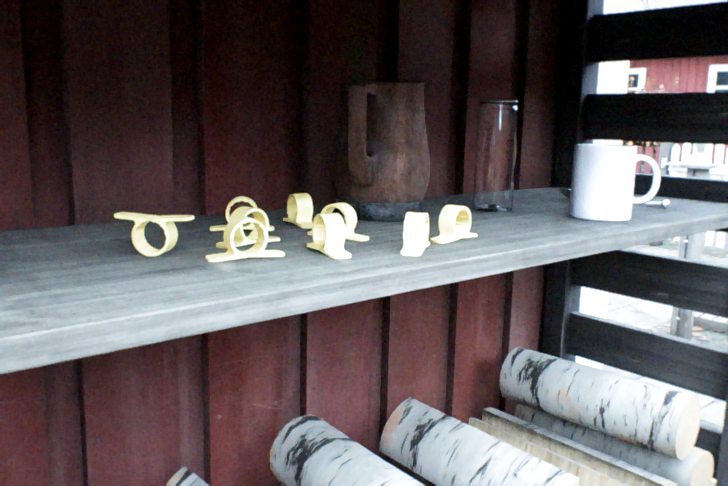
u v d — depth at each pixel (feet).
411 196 2.864
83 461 2.870
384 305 3.898
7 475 2.636
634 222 3.017
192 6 2.908
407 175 2.814
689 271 4.084
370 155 2.774
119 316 1.440
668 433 3.476
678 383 4.202
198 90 2.964
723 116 3.855
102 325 1.408
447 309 4.287
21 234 2.369
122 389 2.888
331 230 2.123
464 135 4.072
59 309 1.481
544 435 4.001
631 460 3.889
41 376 2.665
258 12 3.044
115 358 2.847
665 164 22.863
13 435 2.629
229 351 3.206
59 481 2.834
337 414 3.721
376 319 3.894
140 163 2.795
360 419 3.842
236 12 2.974
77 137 2.618
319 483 2.837
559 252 2.474
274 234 2.490
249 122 3.096
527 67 4.360
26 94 2.538
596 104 4.432
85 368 2.771
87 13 2.576
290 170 3.359
